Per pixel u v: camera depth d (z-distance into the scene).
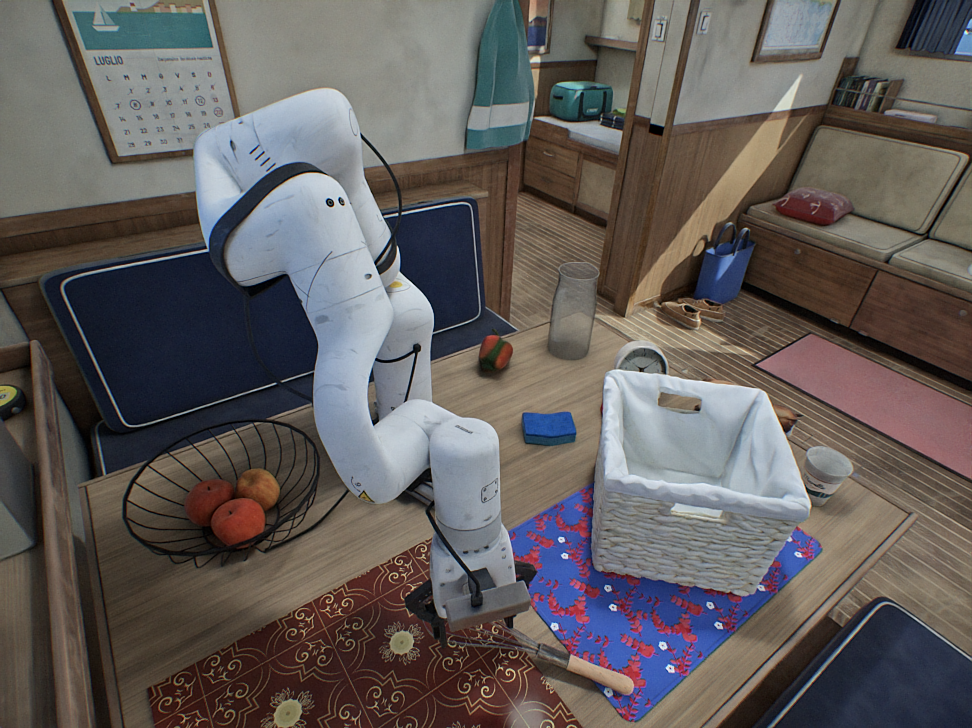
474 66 1.710
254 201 0.500
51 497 0.533
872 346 2.785
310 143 0.557
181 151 1.356
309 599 0.774
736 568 0.769
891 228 2.852
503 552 0.627
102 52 1.179
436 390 1.177
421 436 0.583
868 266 2.645
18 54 1.118
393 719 0.651
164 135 1.319
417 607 0.650
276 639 0.722
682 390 0.886
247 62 1.355
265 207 0.500
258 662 0.698
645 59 2.414
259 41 1.348
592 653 0.726
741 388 0.877
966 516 1.894
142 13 1.185
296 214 0.500
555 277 3.299
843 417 2.313
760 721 0.912
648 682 0.699
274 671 0.689
